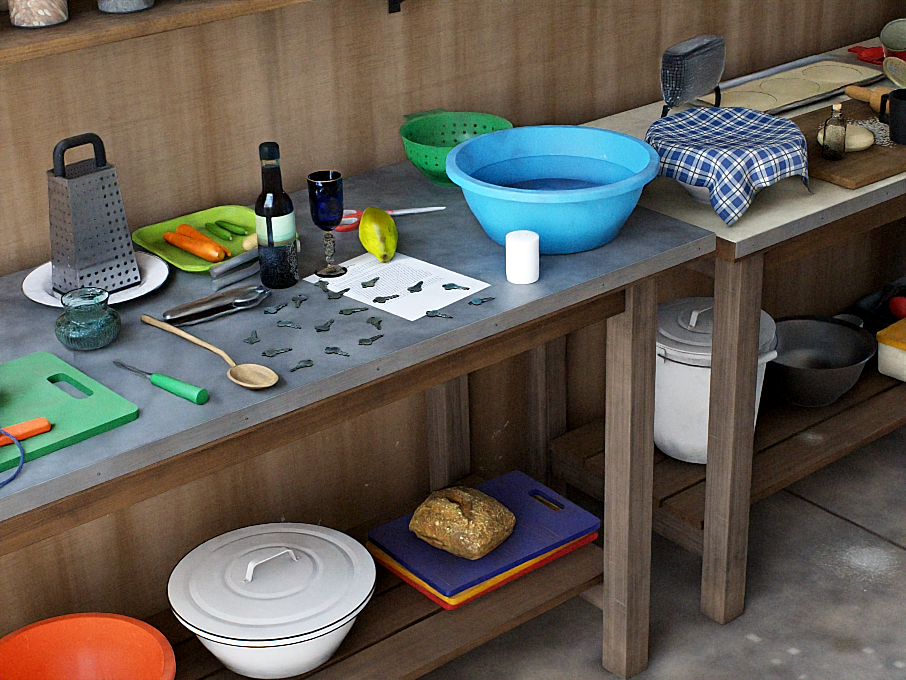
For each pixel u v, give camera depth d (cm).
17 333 229.5
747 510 296.8
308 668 260.4
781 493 346.8
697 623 304.7
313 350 221.6
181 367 217.9
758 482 312.4
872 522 335.2
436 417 312.4
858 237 397.0
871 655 294.2
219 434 205.5
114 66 252.1
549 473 335.0
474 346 239.5
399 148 294.3
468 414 313.8
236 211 267.4
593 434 331.8
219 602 256.7
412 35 287.9
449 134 289.8
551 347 323.0
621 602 282.9
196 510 290.9
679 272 357.0
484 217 250.0
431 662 263.8
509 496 303.4
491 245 254.7
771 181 264.8
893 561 321.8
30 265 253.8
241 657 254.7
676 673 291.0
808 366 351.7
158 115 259.9
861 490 347.0
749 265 273.6
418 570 281.5
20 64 242.0
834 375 330.9
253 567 260.2
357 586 260.7
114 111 254.6
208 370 216.9
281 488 302.3
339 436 307.5
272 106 273.5
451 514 284.0
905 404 339.7
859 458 359.5
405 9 285.1
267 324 229.8
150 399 209.6
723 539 296.4
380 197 276.1
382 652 266.2
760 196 279.7
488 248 253.6
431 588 279.1
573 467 328.6
